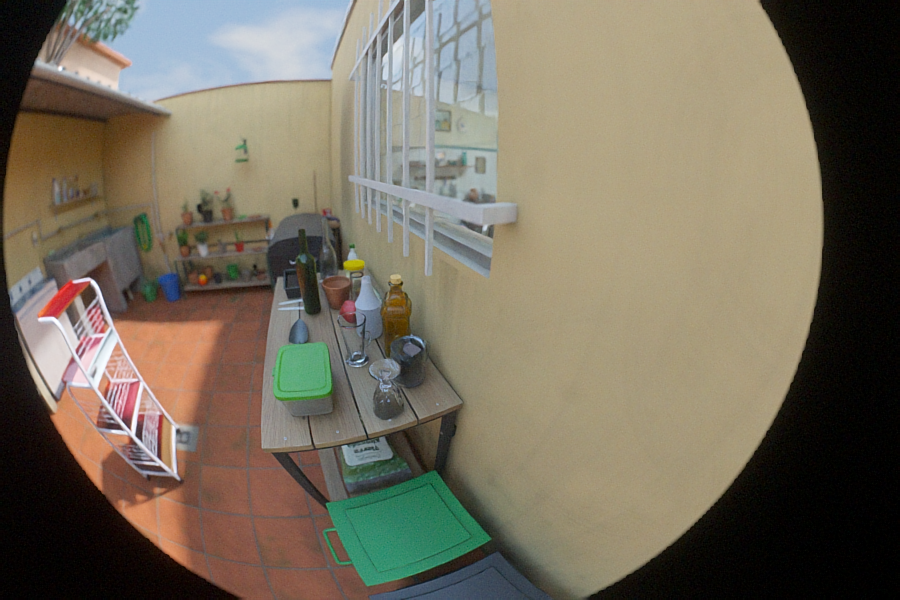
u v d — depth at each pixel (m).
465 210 0.369
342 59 1.879
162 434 0.485
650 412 0.139
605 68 0.190
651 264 0.175
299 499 0.581
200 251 2.119
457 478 0.565
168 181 2.077
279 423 0.411
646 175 0.175
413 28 1.820
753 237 0.065
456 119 3.454
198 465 0.526
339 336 0.778
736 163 0.078
